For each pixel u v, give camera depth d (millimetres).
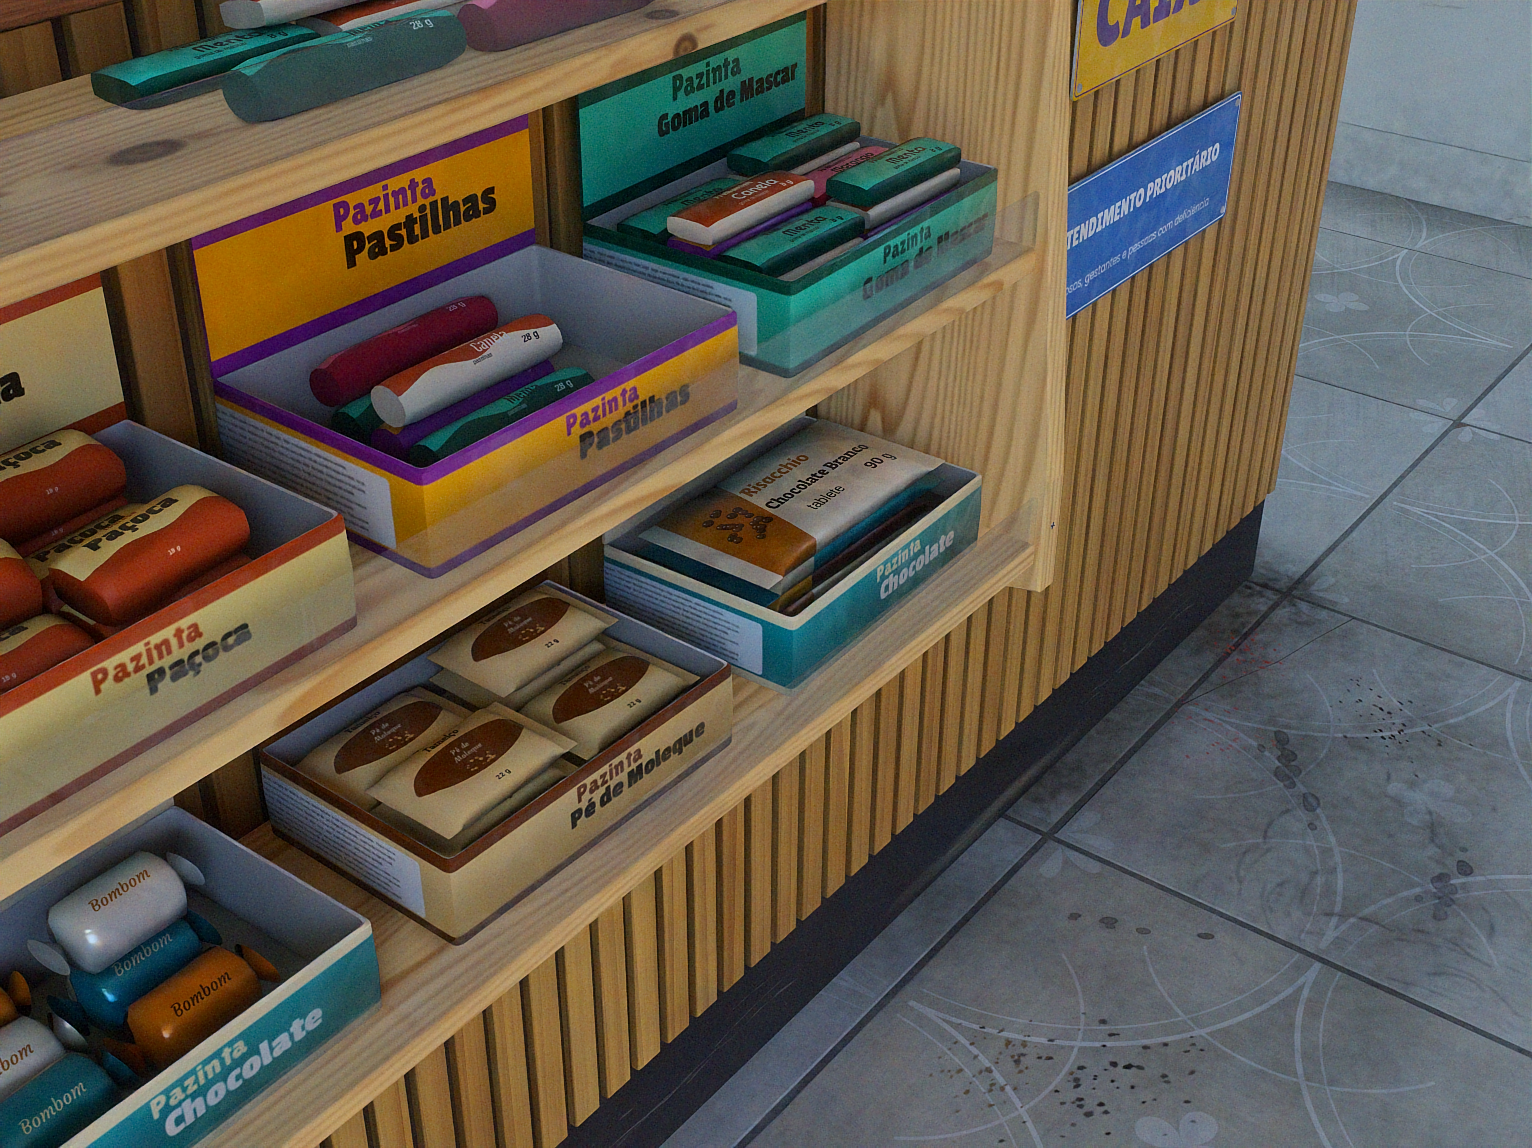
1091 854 1536
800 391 832
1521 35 2575
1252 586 1874
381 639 666
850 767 1307
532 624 880
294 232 738
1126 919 1469
